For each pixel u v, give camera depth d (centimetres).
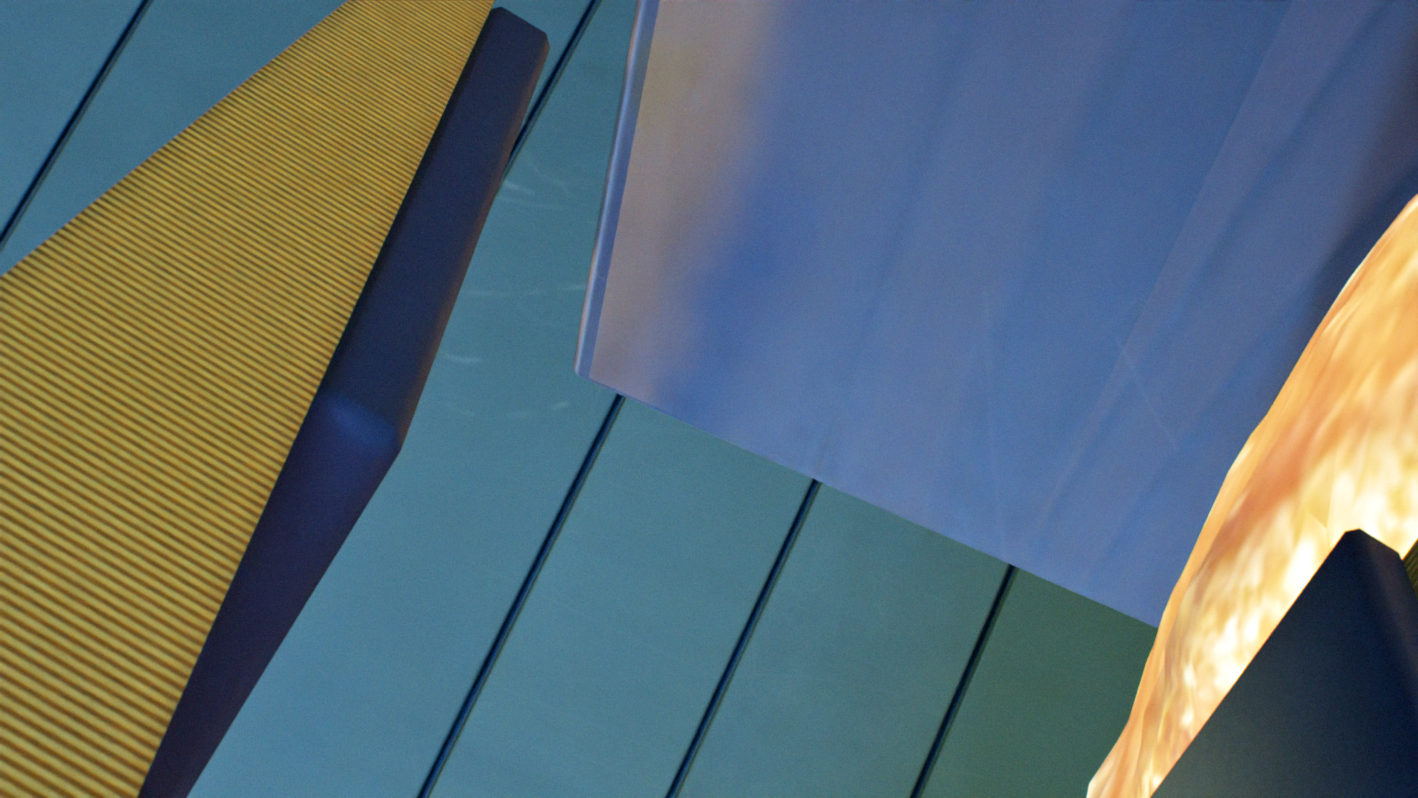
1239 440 38.0
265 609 6.2
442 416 152.2
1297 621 9.4
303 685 145.9
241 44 159.5
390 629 147.5
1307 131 32.6
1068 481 40.5
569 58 161.3
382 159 7.1
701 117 36.9
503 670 147.3
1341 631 9.1
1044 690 149.9
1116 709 149.9
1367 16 30.7
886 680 149.2
